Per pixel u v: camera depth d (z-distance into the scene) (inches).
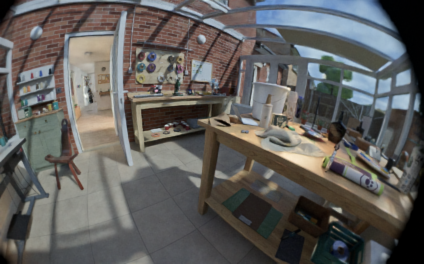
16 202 18.16
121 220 35.83
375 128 101.63
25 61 25.44
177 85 83.15
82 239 24.23
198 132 120.68
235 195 40.32
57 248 16.79
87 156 68.21
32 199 24.58
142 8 57.78
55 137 47.27
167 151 84.76
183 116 115.03
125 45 64.62
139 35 66.74
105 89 196.13
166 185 55.98
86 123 129.65
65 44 40.53
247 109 96.25
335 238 17.24
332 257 10.94
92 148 77.84
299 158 15.66
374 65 26.16
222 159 79.72
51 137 45.51
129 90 79.01
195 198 50.21
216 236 34.58
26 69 28.02
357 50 30.32
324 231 18.62
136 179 57.15
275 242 23.29
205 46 100.20
